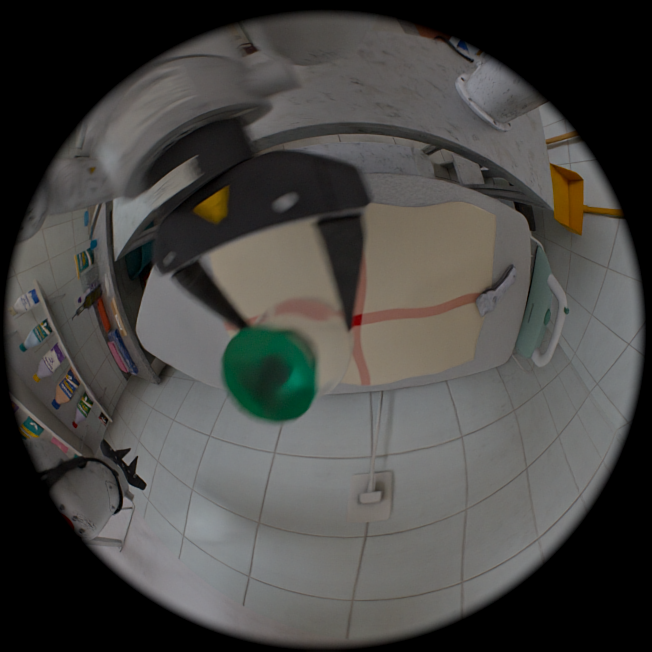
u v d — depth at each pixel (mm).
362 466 293
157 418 416
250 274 262
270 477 291
